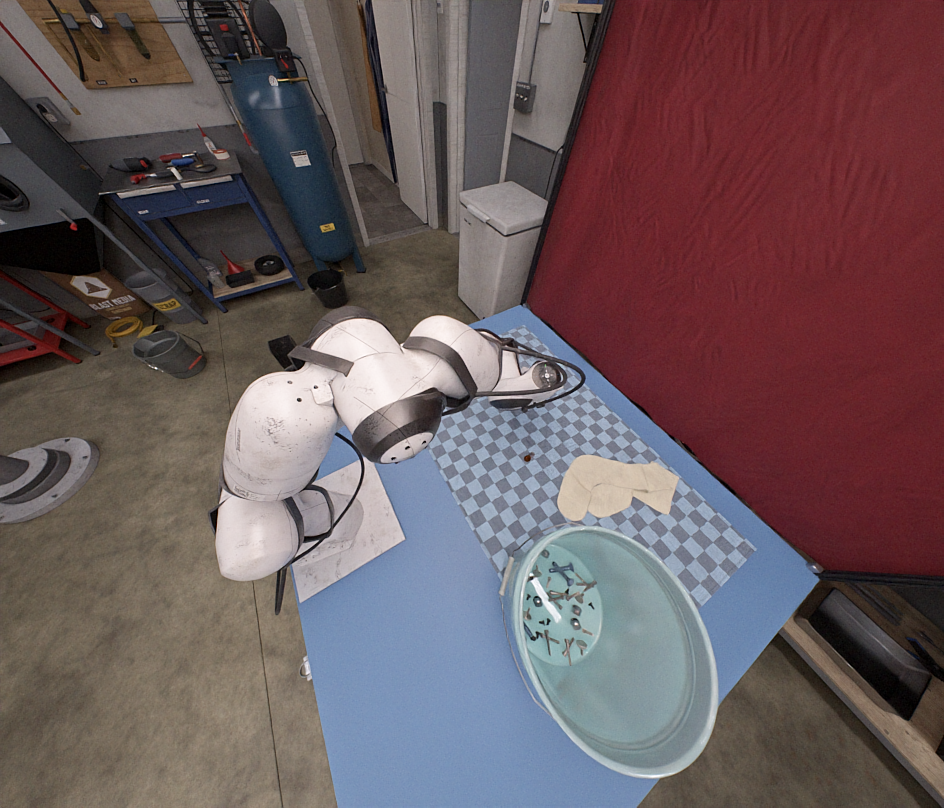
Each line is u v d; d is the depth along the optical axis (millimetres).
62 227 1509
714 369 684
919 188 374
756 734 1018
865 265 434
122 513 1422
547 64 1442
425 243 2986
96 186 1682
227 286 2254
